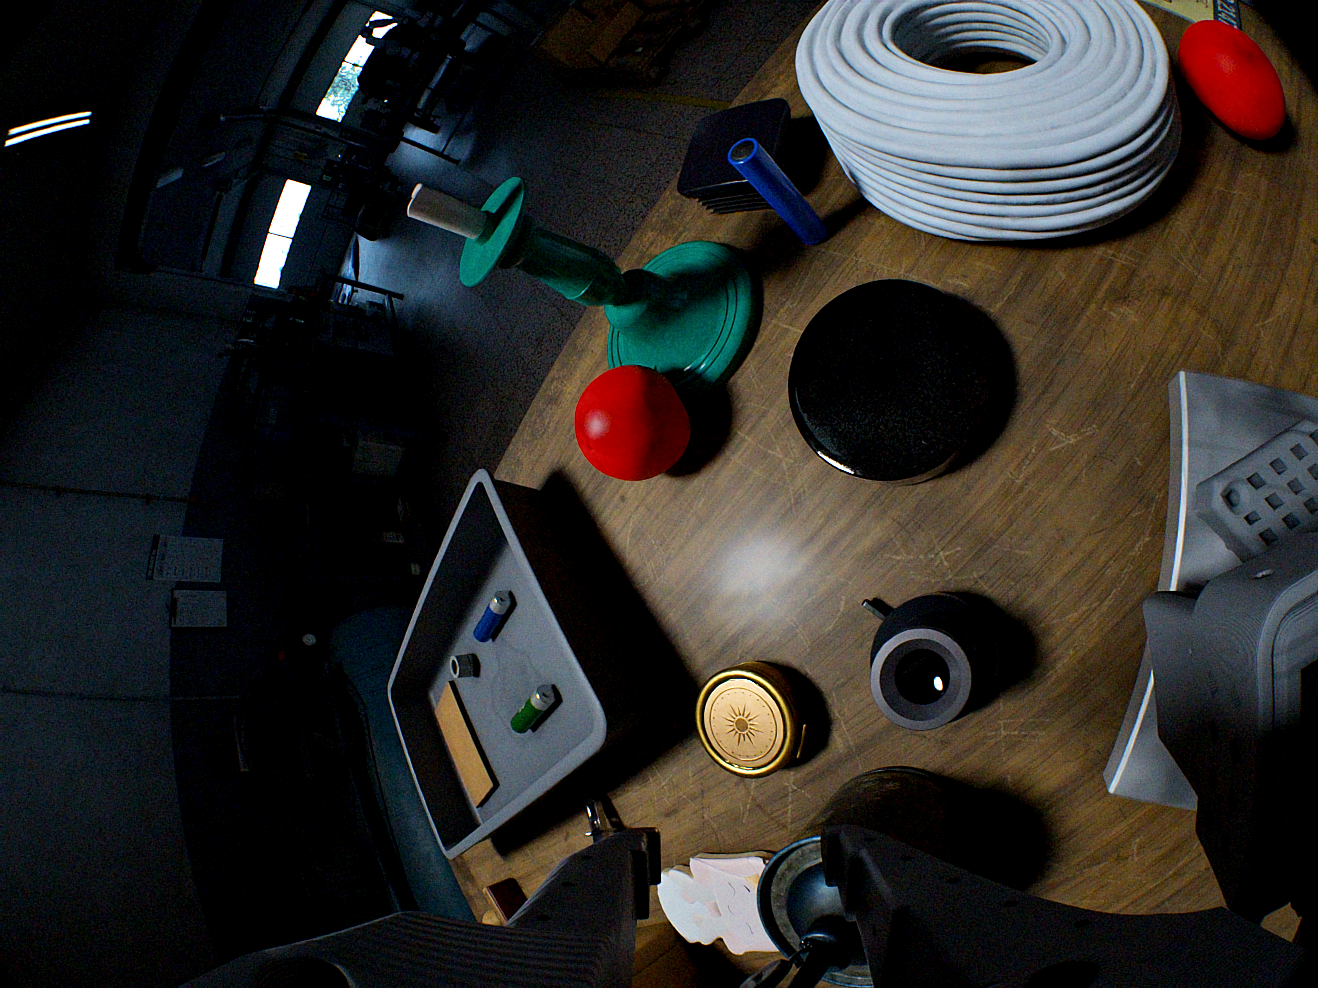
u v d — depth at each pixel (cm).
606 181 175.0
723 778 20.5
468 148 331.9
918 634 11.9
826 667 17.7
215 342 263.1
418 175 467.8
